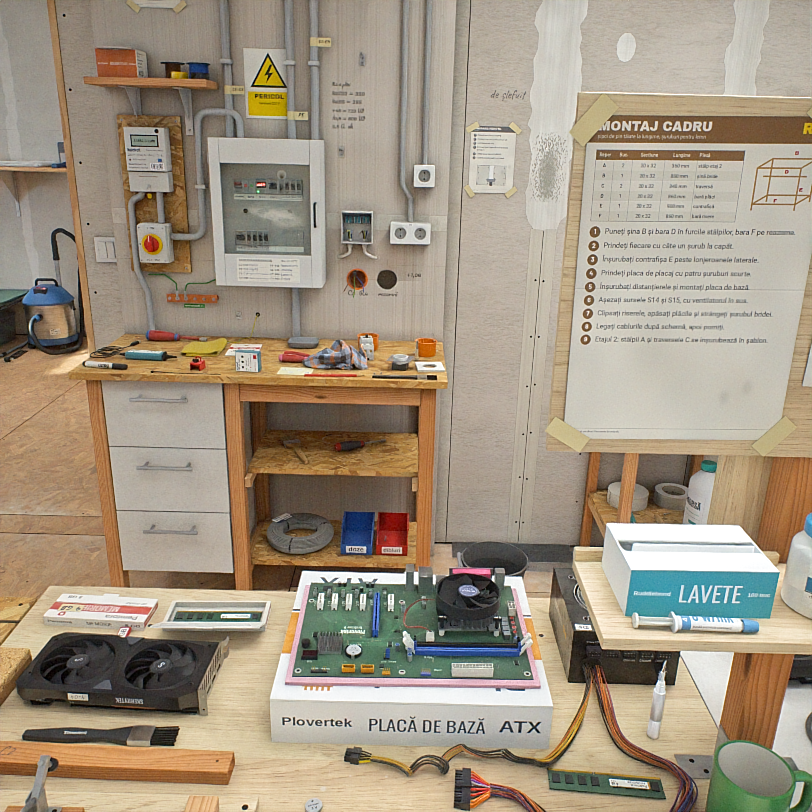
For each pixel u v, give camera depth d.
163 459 2.299
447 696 0.925
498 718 0.920
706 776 0.898
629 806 0.857
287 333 2.592
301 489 2.788
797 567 0.700
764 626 0.688
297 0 2.253
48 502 3.220
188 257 2.497
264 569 2.766
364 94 2.337
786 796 0.759
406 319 2.572
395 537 2.638
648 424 0.732
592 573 0.765
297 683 0.936
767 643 0.666
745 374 0.714
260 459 2.429
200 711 0.974
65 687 0.963
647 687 1.046
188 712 0.976
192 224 2.472
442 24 2.271
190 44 2.295
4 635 1.150
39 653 1.026
